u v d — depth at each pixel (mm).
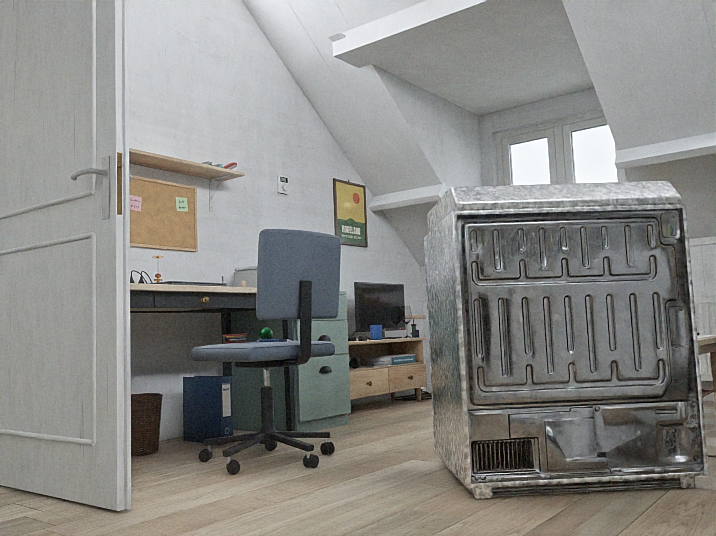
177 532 1792
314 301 2655
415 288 5398
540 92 4750
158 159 3323
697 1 3165
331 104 4494
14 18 2561
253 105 4122
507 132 5139
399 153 4606
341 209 4706
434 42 3846
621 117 3775
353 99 4391
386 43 3835
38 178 2388
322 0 3907
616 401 2065
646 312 2081
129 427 2047
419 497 2062
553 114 4857
